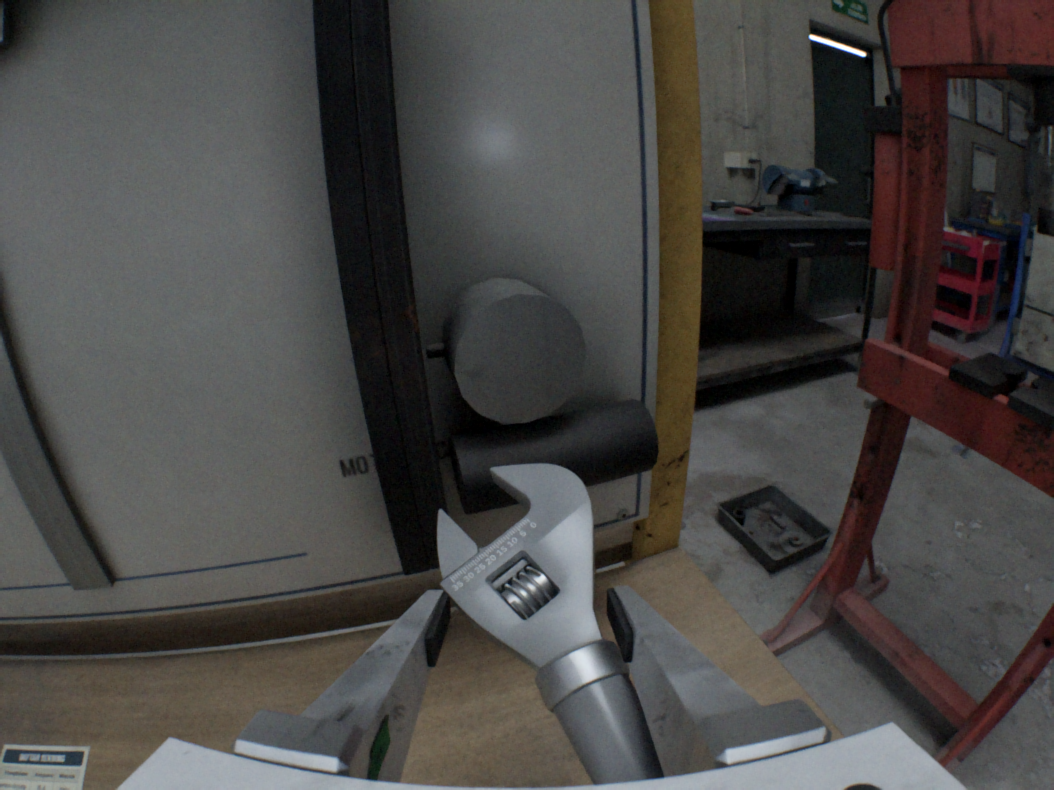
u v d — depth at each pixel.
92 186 0.202
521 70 0.253
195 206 0.228
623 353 0.339
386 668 0.093
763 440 1.987
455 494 0.340
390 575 0.350
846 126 2.886
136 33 0.179
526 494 0.172
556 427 0.300
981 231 3.058
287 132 0.230
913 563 1.224
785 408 2.224
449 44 0.237
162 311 0.241
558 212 0.291
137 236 0.221
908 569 1.208
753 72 2.394
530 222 0.289
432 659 0.119
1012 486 1.421
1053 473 0.482
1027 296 1.401
